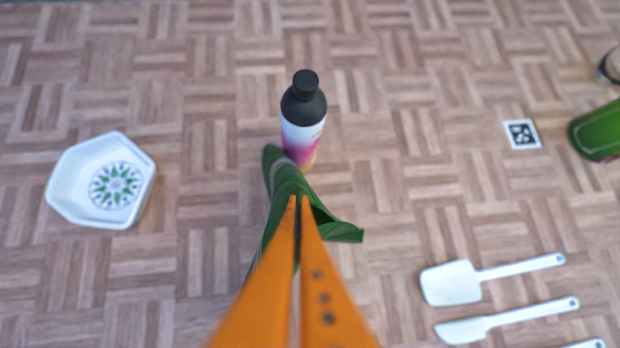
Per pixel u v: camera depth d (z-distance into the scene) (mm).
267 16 522
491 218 419
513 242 409
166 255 374
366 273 382
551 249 409
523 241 411
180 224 388
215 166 419
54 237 372
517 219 421
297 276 376
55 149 412
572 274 399
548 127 480
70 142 417
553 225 422
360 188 422
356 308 74
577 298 389
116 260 368
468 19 552
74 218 345
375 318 365
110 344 337
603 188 448
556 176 450
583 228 423
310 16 528
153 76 464
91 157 399
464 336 353
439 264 392
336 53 503
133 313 349
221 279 368
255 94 465
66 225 378
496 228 415
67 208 356
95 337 338
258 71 480
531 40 544
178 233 384
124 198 388
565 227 422
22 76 449
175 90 458
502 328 370
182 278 366
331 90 476
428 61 511
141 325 345
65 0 792
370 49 511
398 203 418
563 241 415
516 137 469
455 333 353
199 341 344
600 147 433
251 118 449
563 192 441
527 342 366
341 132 451
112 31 489
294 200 138
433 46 523
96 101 442
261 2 532
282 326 67
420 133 460
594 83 519
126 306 351
